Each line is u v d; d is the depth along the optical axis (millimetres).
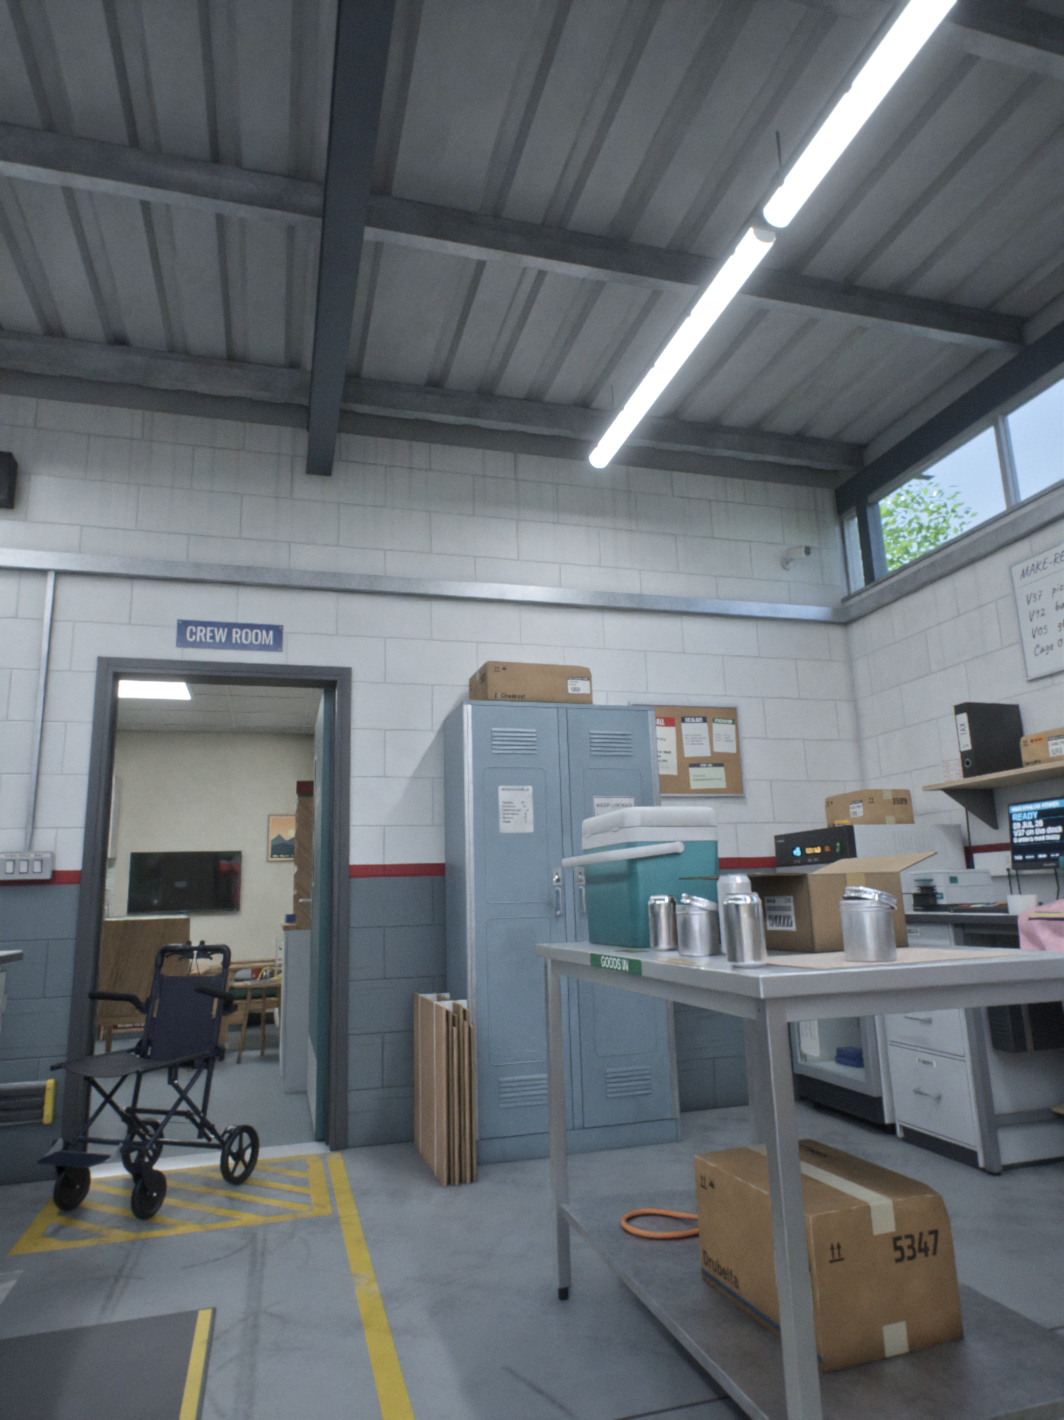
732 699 4647
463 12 2452
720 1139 3636
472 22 2481
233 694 6671
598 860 2164
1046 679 3650
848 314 3572
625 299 3653
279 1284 2374
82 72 2592
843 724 4808
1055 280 3620
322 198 3067
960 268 3532
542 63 2639
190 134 2810
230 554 4068
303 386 4104
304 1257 2551
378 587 4181
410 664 4197
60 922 3560
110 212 3114
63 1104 3431
